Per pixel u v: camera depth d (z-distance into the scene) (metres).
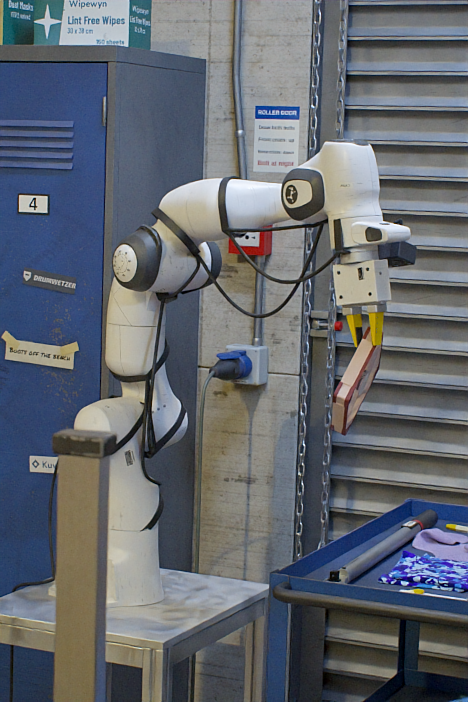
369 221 2.702
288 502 3.921
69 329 3.608
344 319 3.914
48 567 3.683
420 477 3.870
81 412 3.110
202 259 3.045
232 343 3.944
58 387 3.632
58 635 1.184
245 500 3.966
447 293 3.807
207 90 3.912
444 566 3.009
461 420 3.806
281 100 3.839
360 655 3.974
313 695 4.002
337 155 2.707
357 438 3.924
